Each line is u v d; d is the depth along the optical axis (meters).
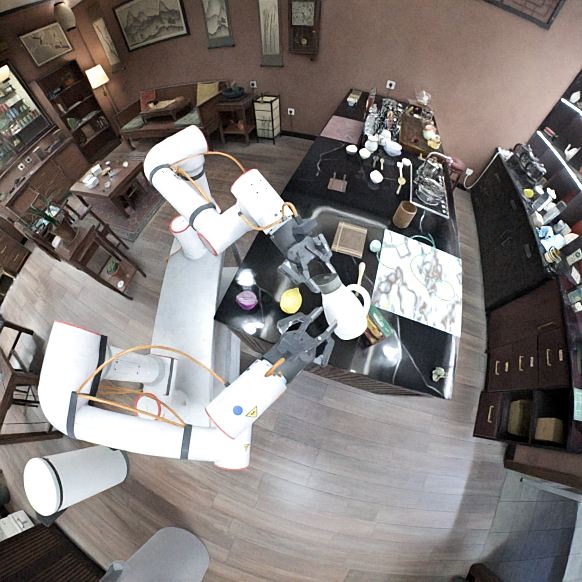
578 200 0.851
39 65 1.223
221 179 2.383
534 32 0.574
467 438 1.232
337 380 1.318
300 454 1.287
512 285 1.298
